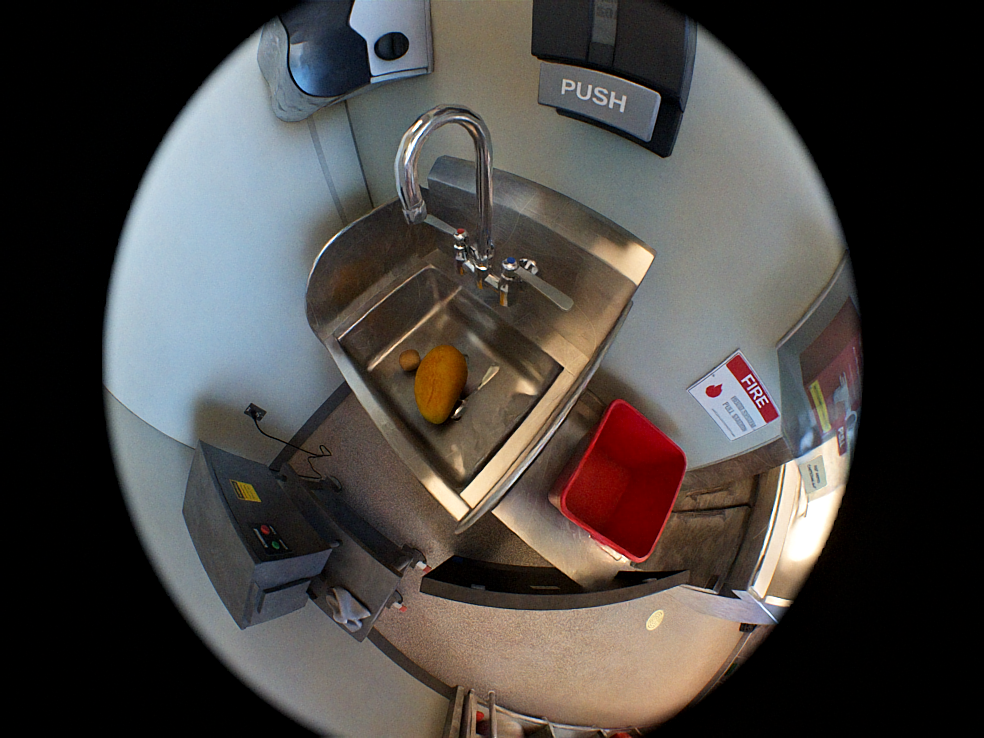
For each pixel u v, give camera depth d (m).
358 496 1.029
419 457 0.331
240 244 0.404
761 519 0.195
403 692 0.337
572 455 0.493
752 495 0.325
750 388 0.190
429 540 0.950
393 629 0.693
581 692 0.405
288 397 0.898
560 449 0.528
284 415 0.919
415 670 0.529
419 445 0.378
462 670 0.580
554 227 0.285
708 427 0.299
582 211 0.262
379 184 0.608
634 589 0.302
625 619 0.663
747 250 0.124
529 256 0.353
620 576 0.564
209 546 0.164
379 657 0.493
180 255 0.206
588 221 0.261
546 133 0.225
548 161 0.258
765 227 0.087
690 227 0.175
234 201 0.306
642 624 0.614
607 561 0.396
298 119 0.232
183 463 0.323
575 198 0.274
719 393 0.248
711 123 0.069
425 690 0.409
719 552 0.313
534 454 0.179
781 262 0.085
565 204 0.272
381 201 0.678
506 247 0.376
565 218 0.275
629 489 0.455
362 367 0.507
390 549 0.765
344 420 1.211
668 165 0.148
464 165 0.337
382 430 0.348
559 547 0.425
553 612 0.756
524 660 0.611
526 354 0.459
